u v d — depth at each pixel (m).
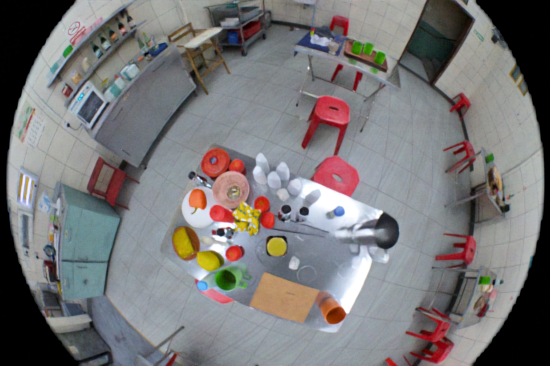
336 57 0.999
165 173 1.549
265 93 1.826
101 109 0.810
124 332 0.890
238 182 0.696
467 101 1.371
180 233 0.627
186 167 1.561
